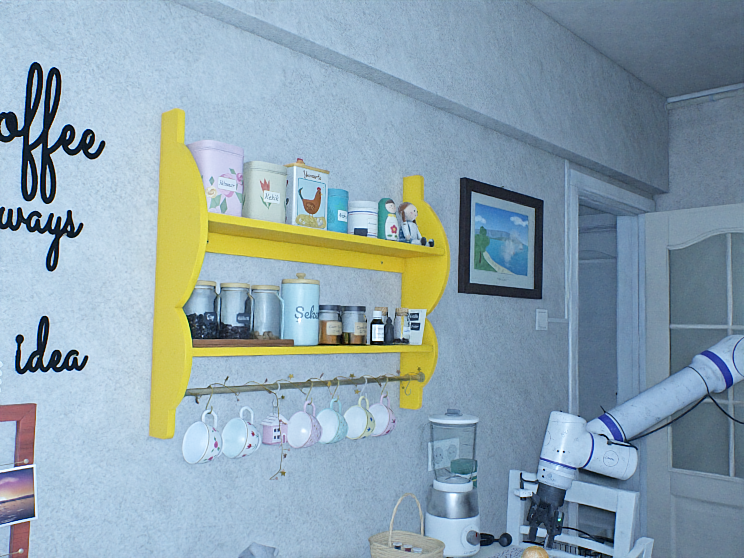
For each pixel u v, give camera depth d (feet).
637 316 11.392
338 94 6.202
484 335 7.801
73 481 4.359
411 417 6.815
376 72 6.289
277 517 5.548
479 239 7.735
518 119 7.982
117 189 4.633
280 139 5.689
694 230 10.720
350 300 6.235
